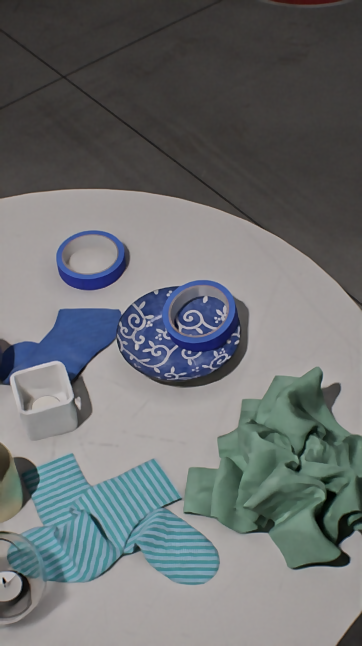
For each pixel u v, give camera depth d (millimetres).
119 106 2956
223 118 2897
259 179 2722
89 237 1492
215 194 2691
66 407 1253
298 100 2936
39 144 2861
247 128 2863
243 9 3260
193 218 1536
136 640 1111
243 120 2887
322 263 2512
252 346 1371
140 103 2960
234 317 1343
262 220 2620
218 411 1305
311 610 1123
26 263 1492
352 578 1146
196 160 2783
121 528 1195
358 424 1282
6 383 1338
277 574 1154
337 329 1383
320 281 1442
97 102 2973
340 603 1127
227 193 2692
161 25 3220
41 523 1212
